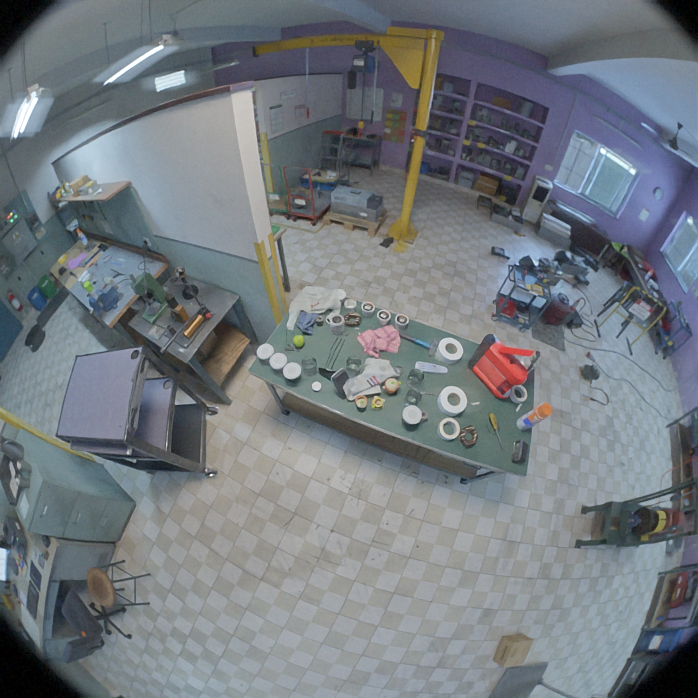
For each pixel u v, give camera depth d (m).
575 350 2.643
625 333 2.889
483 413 1.370
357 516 1.693
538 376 2.423
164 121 0.830
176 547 1.377
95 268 1.860
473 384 1.475
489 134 4.066
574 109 2.519
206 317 1.630
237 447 1.932
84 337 2.406
